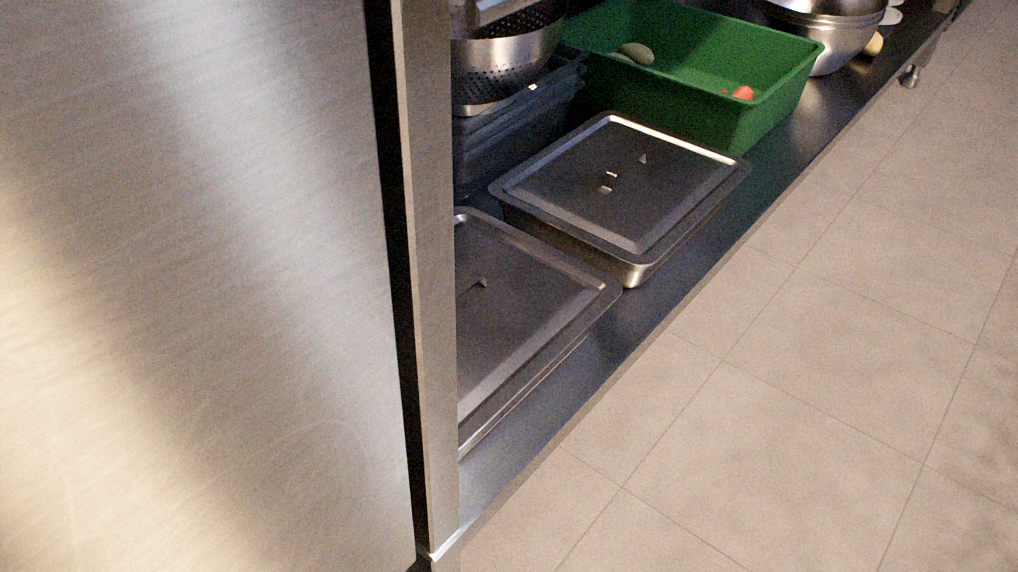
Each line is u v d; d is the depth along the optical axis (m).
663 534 0.913
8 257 0.226
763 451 1.013
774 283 1.289
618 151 1.100
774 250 1.362
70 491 0.283
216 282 0.295
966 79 1.955
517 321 0.813
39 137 0.218
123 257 0.257
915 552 0.905
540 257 0.910
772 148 1.253
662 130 1.155
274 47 0.269
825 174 1.571
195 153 0.262
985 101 1.859
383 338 0.407
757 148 1.252
